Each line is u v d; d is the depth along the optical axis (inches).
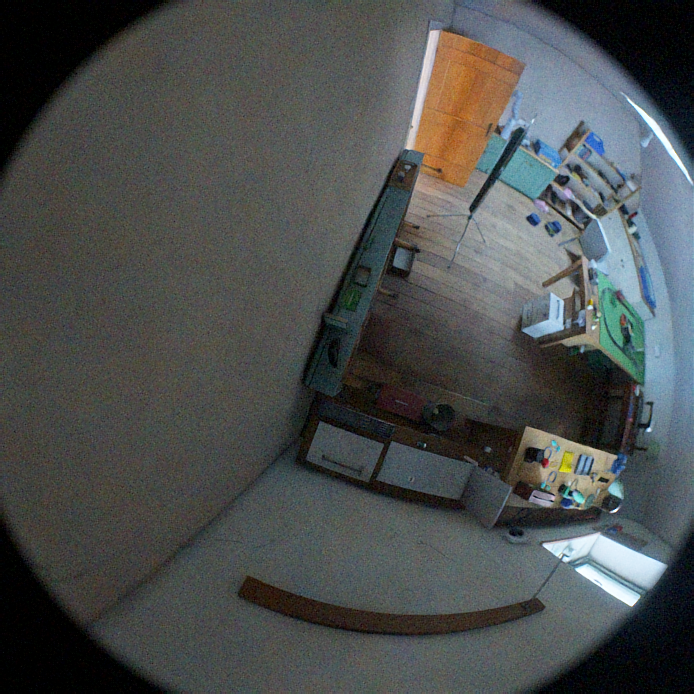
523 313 80.15
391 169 52.96
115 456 6.64
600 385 76.62
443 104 52.64
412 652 7.55
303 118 11.08
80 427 4.60
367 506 39.76
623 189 46.46
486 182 55.06
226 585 11.64
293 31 4.07
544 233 89.96
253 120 7.70
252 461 30.09
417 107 58.65
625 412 48.26
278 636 7.95
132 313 6.83
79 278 3.81
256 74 5.38
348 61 9.75
